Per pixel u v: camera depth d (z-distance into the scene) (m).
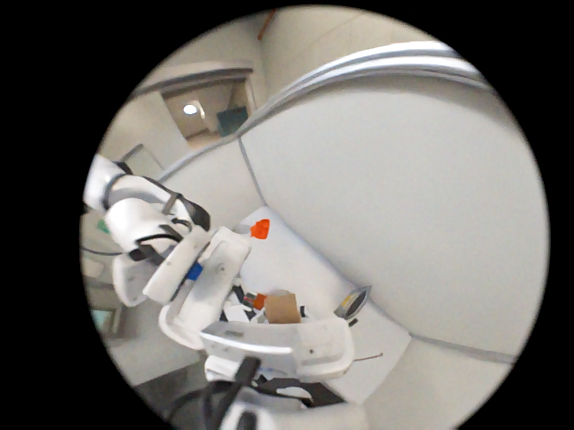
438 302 0.118
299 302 0.440
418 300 0.174
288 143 0.192
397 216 0.136
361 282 0.397
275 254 0.584
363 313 0.392
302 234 0.591
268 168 0.366
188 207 0.122
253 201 0.745
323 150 0.153
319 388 0.170
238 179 0.533
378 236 0.196
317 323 0.111
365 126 0.078
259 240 0.642
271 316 0.136
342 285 0.480
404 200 0.111
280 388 0.163
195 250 0.065
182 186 0.262
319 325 0.107
